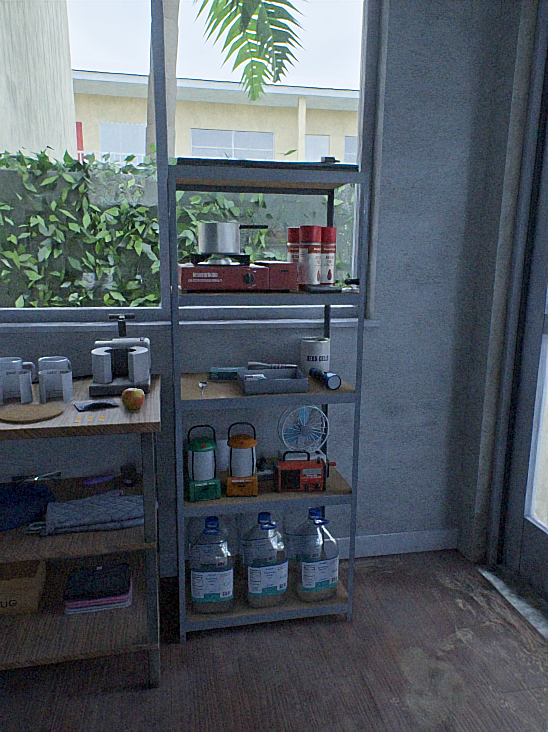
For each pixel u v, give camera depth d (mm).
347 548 2238
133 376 1656
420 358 2153
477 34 1956
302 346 1950
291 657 1708
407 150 1987
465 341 2176
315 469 1777
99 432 1386
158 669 1577
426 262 2082
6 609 1668
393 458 2214
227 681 1614
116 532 1549
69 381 1579
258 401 1659
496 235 2001
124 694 1567
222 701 1544
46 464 1954
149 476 1464
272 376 1826
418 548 2303
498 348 2075
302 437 1951
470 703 1551
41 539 1511
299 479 1778
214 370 1843
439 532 2307
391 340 2115
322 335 2058
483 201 2075
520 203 1955
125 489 1823
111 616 1671
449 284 2117
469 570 2182
